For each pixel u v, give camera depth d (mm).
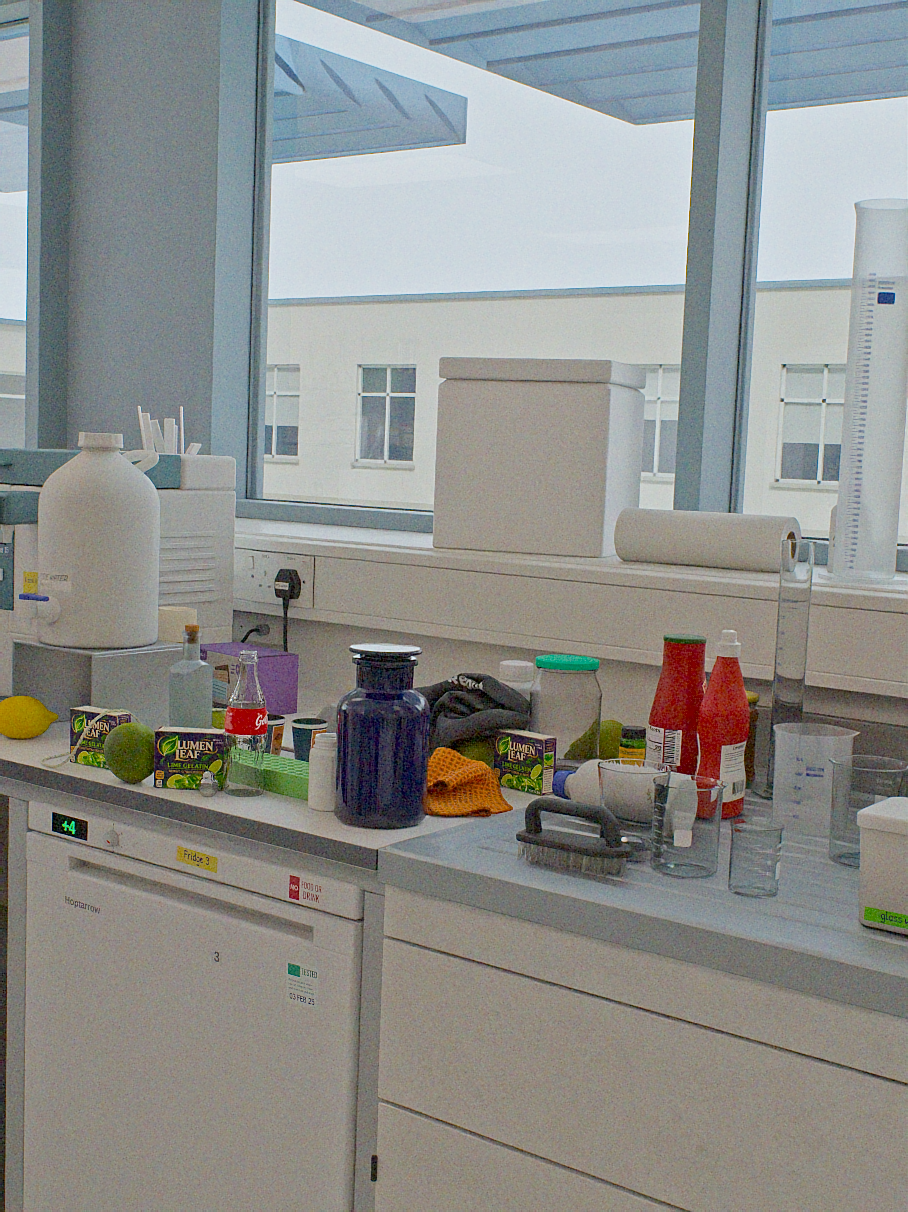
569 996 1545
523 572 2373
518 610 2384
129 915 1952
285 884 1787
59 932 2039
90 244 3645
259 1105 1832
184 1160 1918
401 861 1651
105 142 3593
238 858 1832
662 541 2366
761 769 2174
